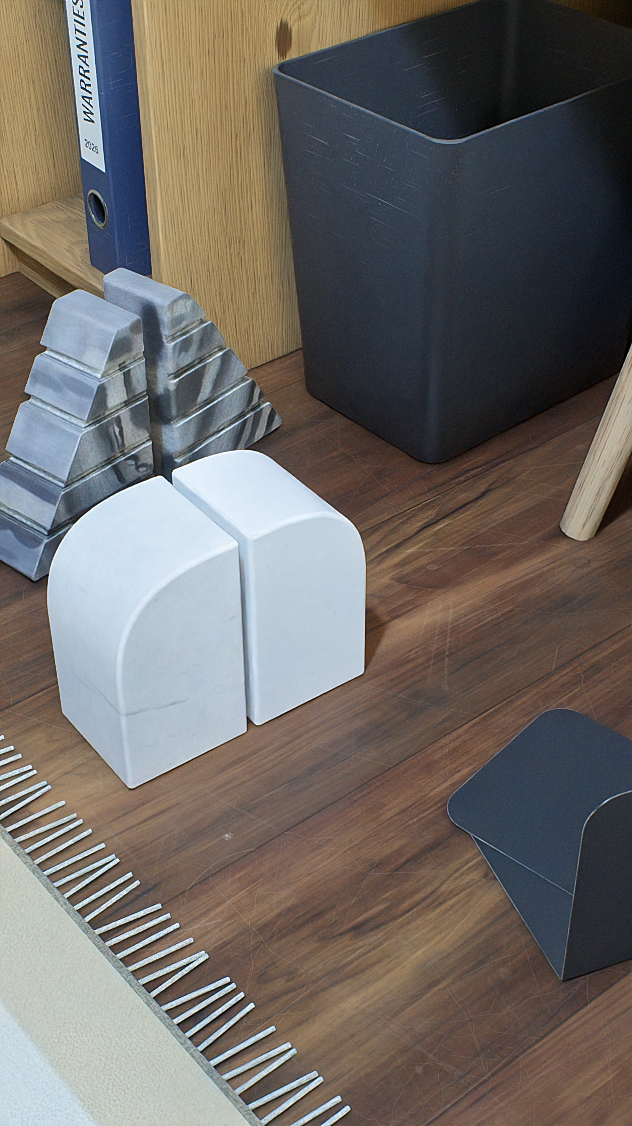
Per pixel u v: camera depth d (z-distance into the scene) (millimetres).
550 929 888
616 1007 849
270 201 1296
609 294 1290
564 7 1281
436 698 1043
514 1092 808
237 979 865
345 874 924
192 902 907
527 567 1153
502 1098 806
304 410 1323
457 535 1184
